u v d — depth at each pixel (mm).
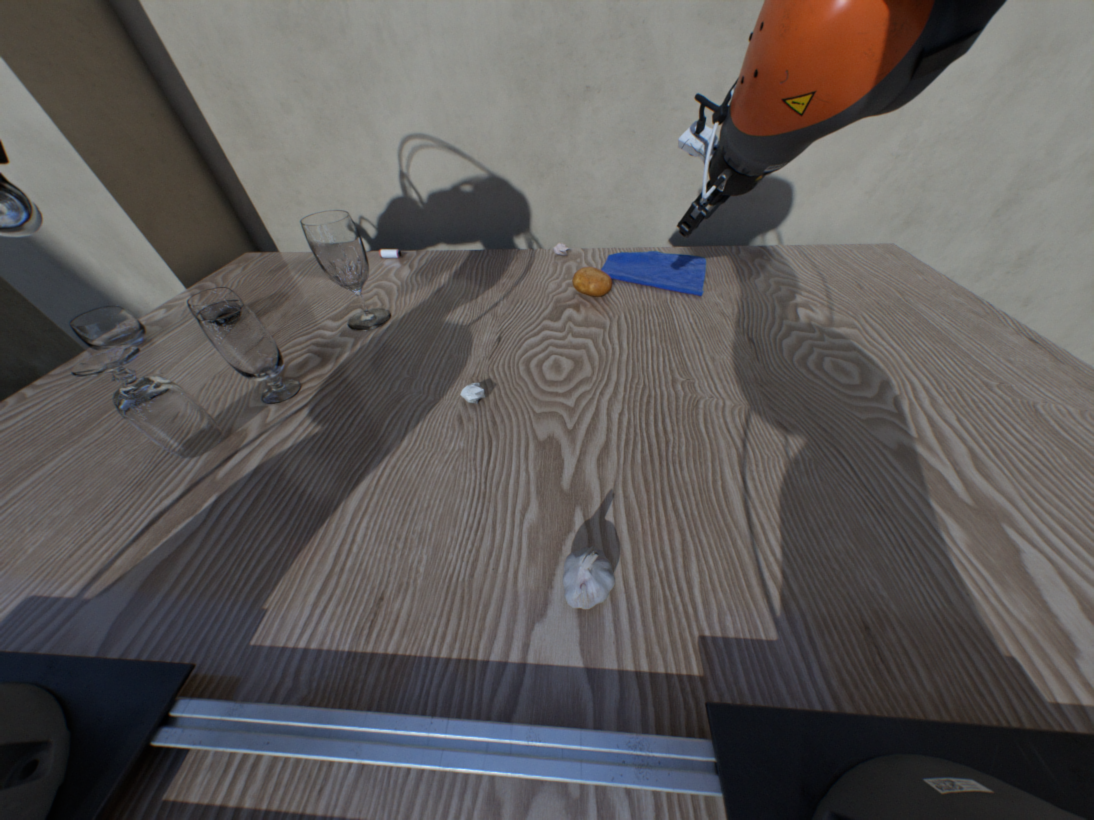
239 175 1079
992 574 389
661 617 371
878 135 902
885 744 274
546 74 870
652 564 409
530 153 983
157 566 430
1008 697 318
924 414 553
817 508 450
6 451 572
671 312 790
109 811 290
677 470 498
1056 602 368
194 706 311
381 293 907
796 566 402
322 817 283
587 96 892
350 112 951
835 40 280
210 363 720
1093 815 247
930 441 516
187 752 313
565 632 365
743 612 372
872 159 936
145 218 920
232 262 1086
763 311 778
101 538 459
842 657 342
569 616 375
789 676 333
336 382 663
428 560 422
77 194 858
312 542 444
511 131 952
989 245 1055
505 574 408
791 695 324
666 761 279
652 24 800
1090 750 268
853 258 942
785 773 265
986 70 811
